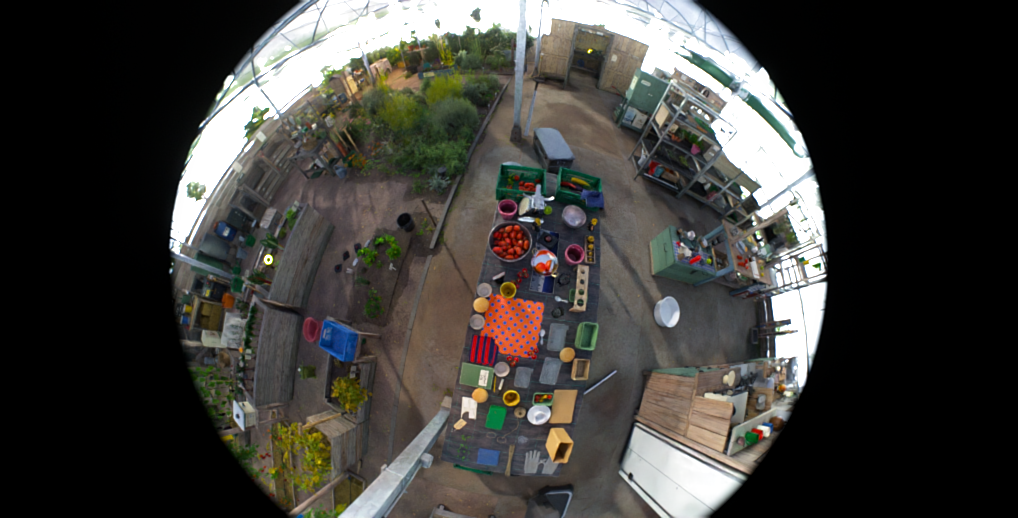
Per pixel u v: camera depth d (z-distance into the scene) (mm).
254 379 1049
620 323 2063
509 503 1277
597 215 1646
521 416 1071
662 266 1992
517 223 1481
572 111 3575
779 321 1262
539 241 1540
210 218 1587
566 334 1322
